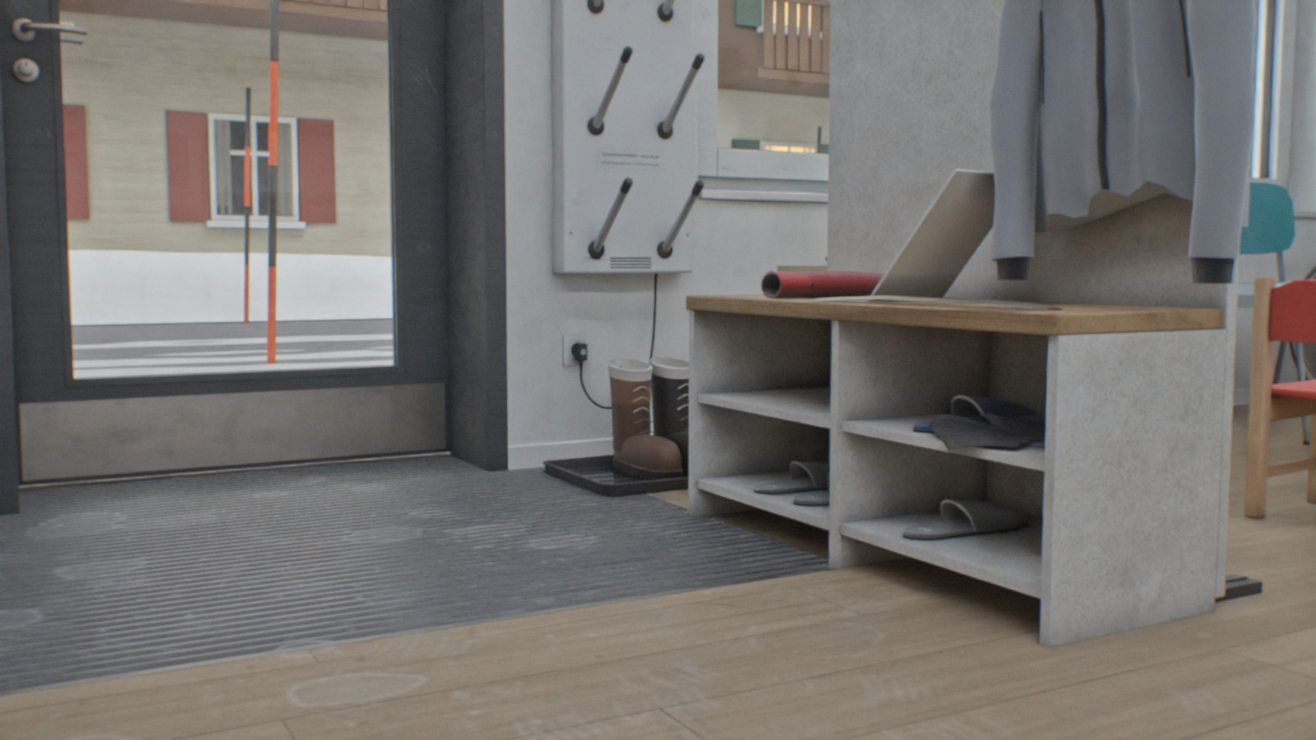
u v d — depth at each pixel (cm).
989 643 166.5
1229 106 160.1
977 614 180.2
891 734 134.3
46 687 148.7
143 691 147.5
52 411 279.5
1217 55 161.6
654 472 282.6
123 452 287.6
